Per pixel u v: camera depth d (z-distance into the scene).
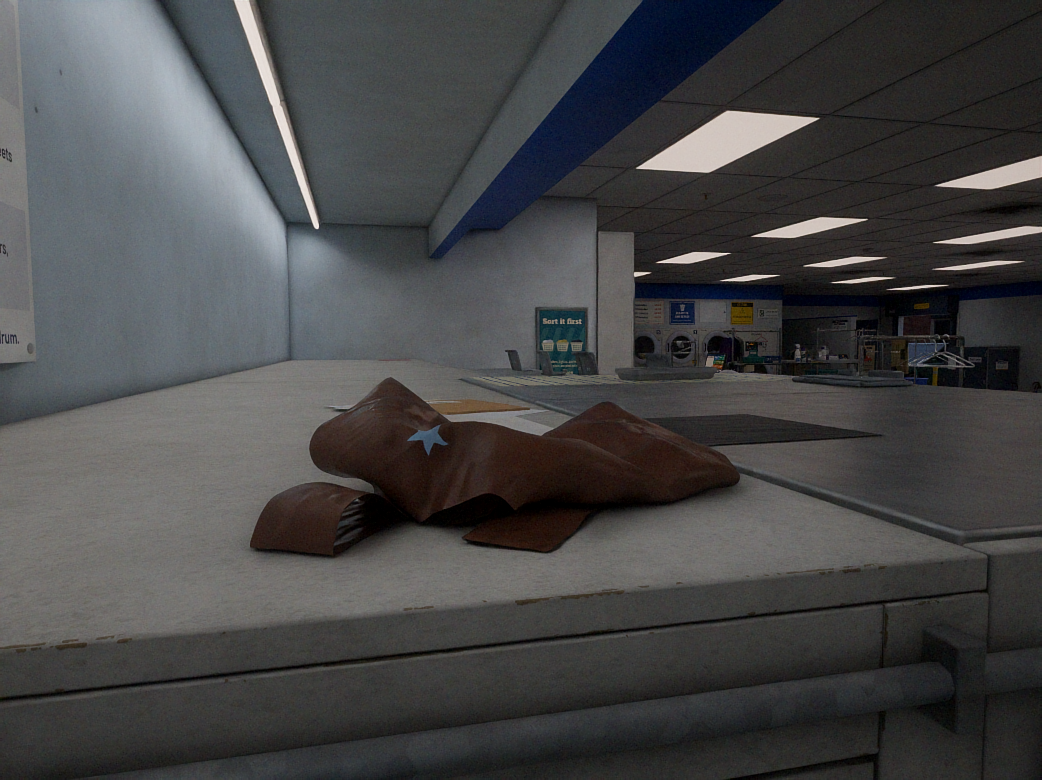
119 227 1.421
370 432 0.424
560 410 1.071
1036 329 13.250
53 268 1.105
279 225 4.489
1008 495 0.444
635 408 1.055
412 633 0.271
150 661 0.249
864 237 7.648
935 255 9.271
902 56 2.811
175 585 0.299
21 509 0.441
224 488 0.503
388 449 0.410
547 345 5.489
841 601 0.318
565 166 3.464
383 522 0.400
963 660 0.309
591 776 0.293
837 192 5.349
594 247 5.539
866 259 9.625
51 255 1.099
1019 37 2.642
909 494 0.448
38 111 1.064
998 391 1.372
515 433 0.406
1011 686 0.321
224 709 0.256
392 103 2.547
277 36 1.990
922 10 2.422
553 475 0.388
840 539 0.364
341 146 3.094
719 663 0.304
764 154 4.260
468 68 2.229
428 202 4.320
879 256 9.333
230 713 0.256
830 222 6.648
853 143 4.035
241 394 1.479
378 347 5.186
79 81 1.227
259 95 2.458
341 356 5.127
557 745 0.268
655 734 0.277
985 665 0.313
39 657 0.240
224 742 0.256
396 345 5.217
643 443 0.492
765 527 0.388
